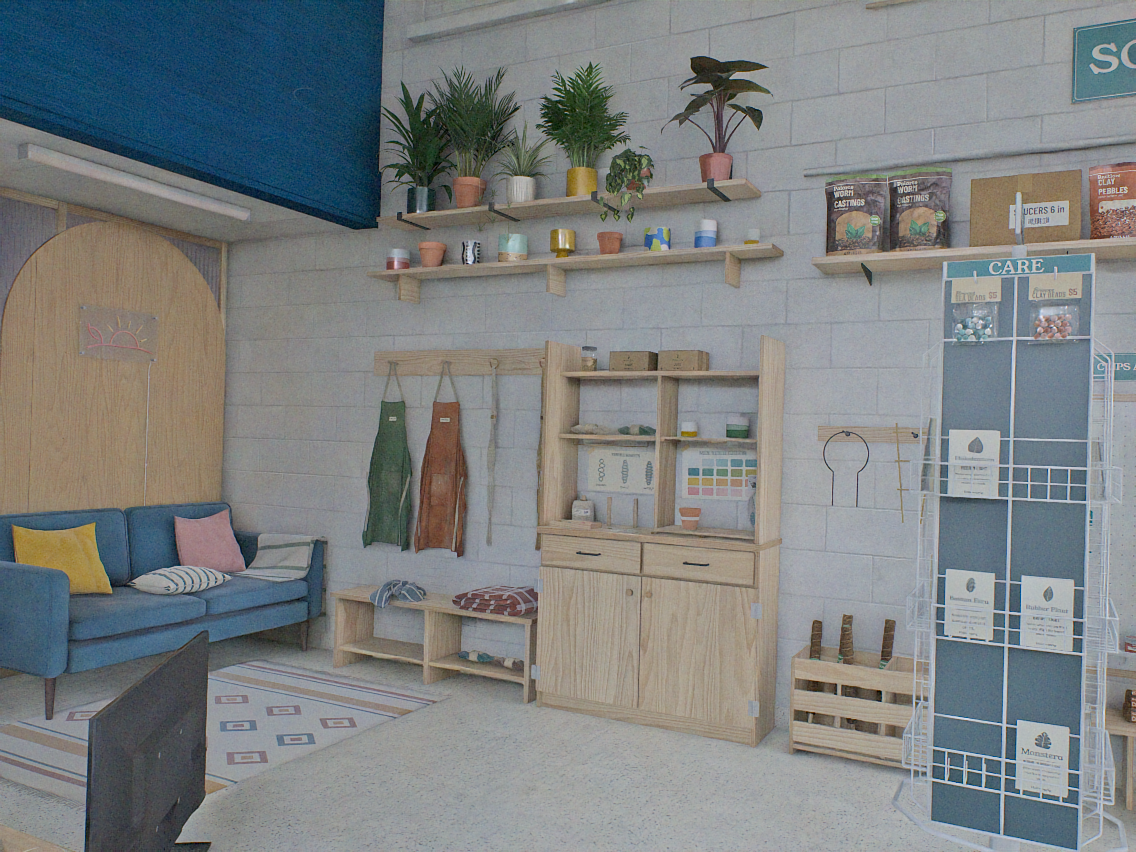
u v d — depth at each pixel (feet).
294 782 10.997
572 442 15.066
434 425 16.417
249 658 16.810
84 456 16.169
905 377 12.907
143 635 14.101
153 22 12.970
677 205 14.543
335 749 12.171
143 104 12.787
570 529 13.989
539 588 14.265
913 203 12.425
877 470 13.055
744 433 13.498
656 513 13.820
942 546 5.888
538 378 15.645
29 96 11.375
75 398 15.997
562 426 14.748
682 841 9.699
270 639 18.347
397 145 17.147
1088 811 10.830
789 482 13.630
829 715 13.175
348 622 16.539
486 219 15.888
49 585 12.754
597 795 10.874
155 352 17.395
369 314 17.371
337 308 17.738
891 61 13.084
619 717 13.743
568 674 14.006
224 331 19.103
